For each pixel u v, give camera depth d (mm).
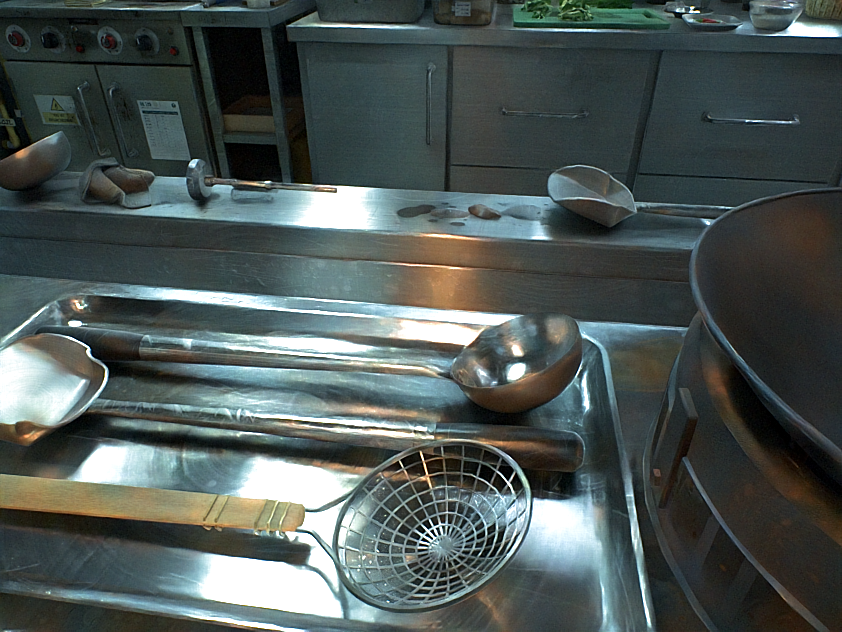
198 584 373
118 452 467
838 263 470
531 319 537
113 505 402
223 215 745
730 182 1713
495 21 1665
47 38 1713
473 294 733
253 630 349
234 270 766
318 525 410
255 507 396
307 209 759
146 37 1681
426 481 441
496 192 1833
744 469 314
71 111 1857
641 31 1522
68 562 386
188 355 533
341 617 356
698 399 360
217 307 608
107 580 376
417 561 381
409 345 582
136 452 467
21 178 764
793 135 1619
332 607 361
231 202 778
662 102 1621
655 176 1735
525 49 1597
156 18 1651
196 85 1771
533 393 451
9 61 1805
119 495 410
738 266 427
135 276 795
